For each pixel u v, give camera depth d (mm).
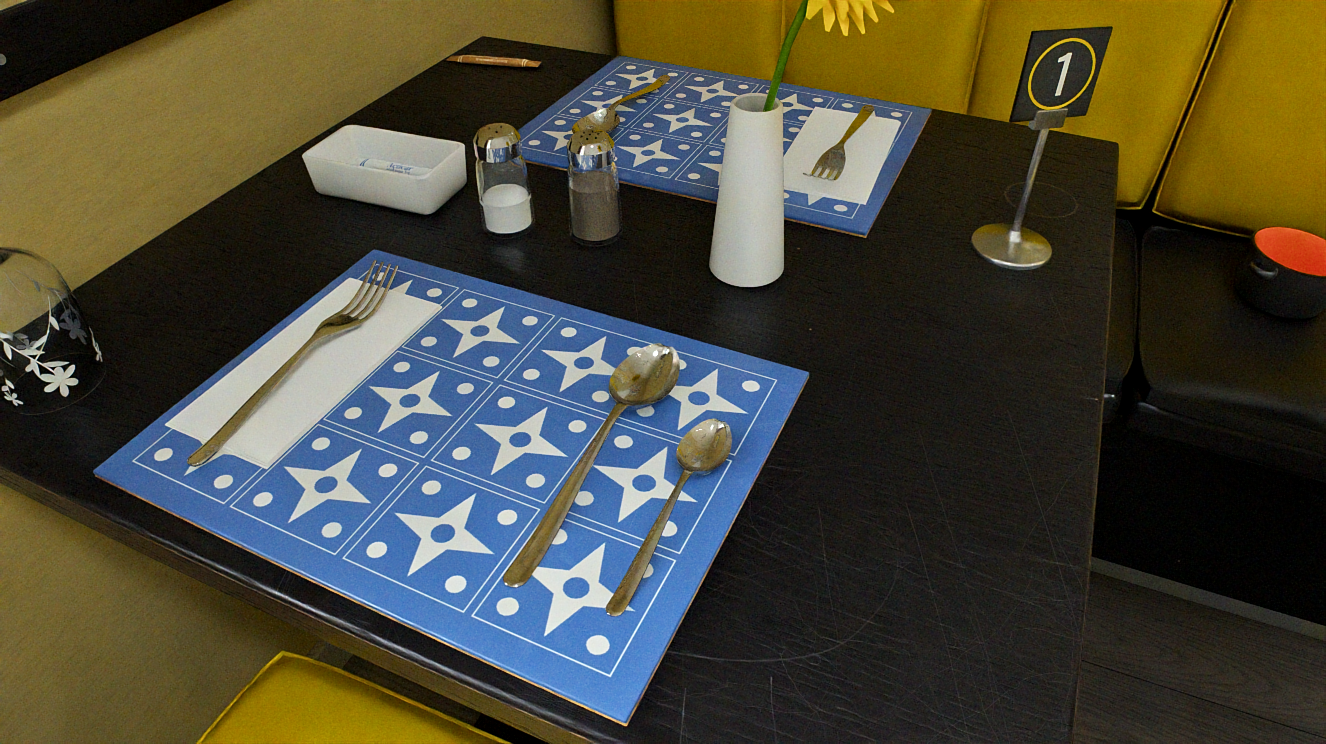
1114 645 1222
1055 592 413
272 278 619
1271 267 1030
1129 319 1092
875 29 1201
